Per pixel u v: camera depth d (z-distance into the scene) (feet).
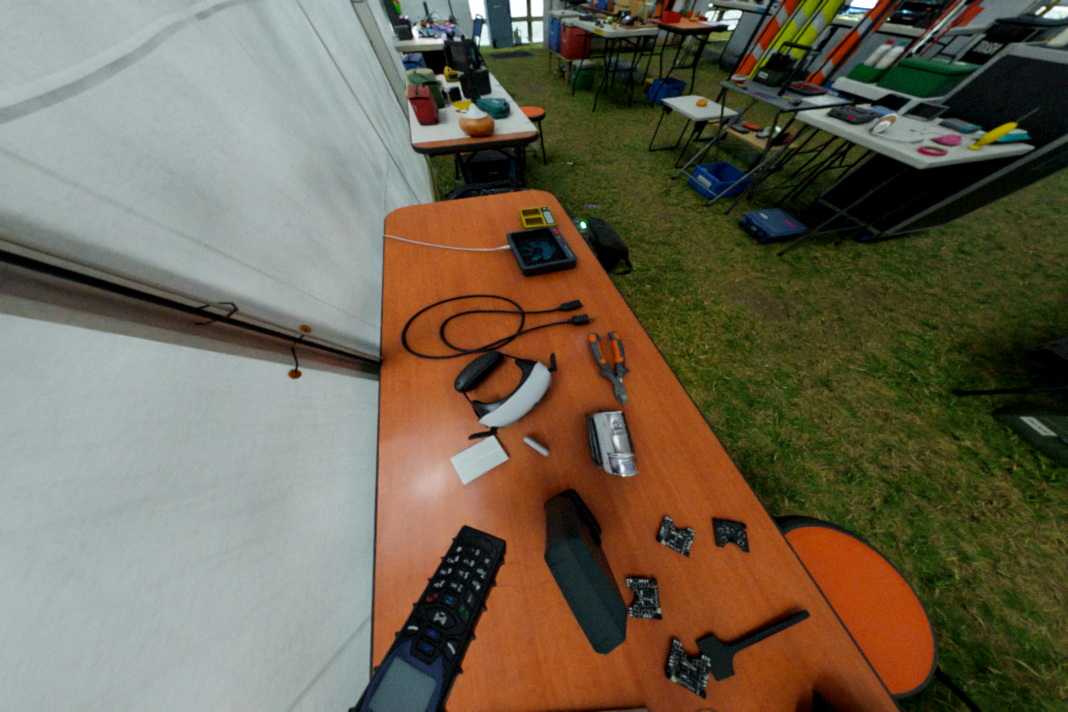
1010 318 4.349
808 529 1.784
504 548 0.755
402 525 1.138
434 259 2.125
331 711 0.832
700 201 6.566
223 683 0.633
